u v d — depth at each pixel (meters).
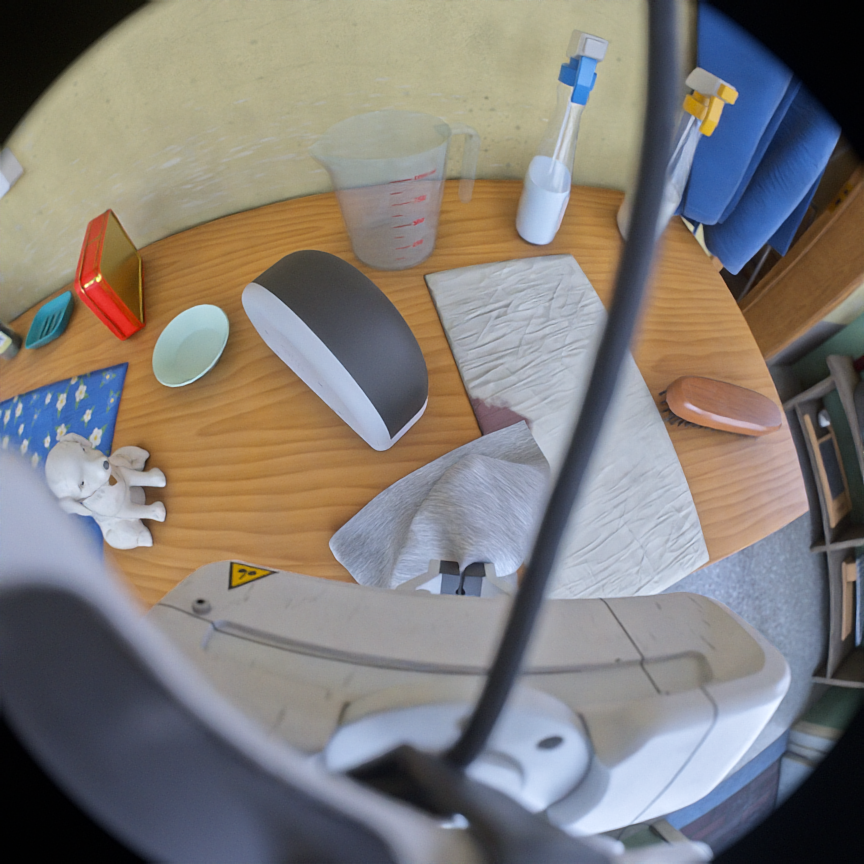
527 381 0.321
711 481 0.296
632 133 0.354
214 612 0.087
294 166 0.383
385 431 0.262
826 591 0.949
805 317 0.890
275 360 0.330
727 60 0.150
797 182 0.217
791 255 0.867
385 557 0.271
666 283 0.379
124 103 0.192
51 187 0.230
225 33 0.171
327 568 0.271
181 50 0.167
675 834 0.525
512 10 0.196
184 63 0.185
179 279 0.371
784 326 1.023
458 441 0.306
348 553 0.263
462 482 0.190
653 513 0.282
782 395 1.300
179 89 0.215
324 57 0.241
